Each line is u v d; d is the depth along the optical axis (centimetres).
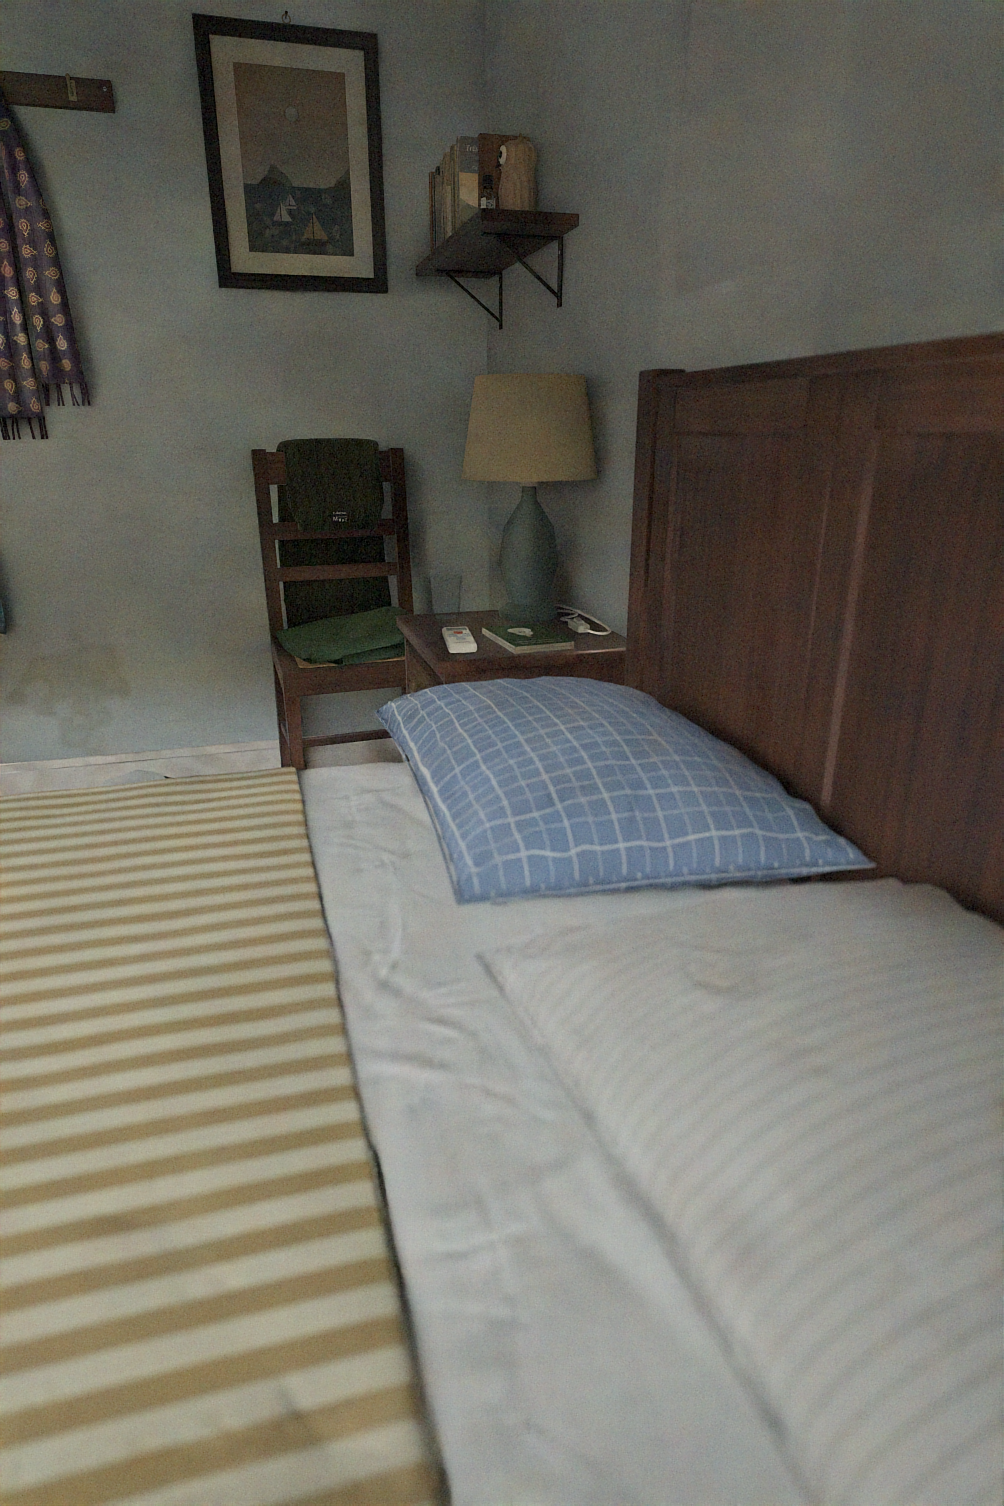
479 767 100.8
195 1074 67.1
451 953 83.9
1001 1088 47.1
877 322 98.2
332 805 117.5
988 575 78.6
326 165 217.9
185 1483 41.1
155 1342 47.3
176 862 100.3
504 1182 58.4
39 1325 48.3
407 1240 54.1
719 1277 44.1
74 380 213.6
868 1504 34.4
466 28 217.3
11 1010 74.7
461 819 93.1
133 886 95.0
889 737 93.0
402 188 224.8
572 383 163.6
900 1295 38.6
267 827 109.2
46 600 233.8
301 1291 50.1
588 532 185.3
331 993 77.0
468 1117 63.8
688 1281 47.2
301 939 84.9
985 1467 33.2
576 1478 41.8
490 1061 69.4
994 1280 38.4
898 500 88.4
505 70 206.9
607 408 170.0
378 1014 74.9
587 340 176.0
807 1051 50.7
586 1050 59.1
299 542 235.8
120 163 207.5
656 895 94.4
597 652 156.4
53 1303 49.5
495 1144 61.5
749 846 90.2
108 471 227.8
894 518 89.2
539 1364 46.9
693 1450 43.1
